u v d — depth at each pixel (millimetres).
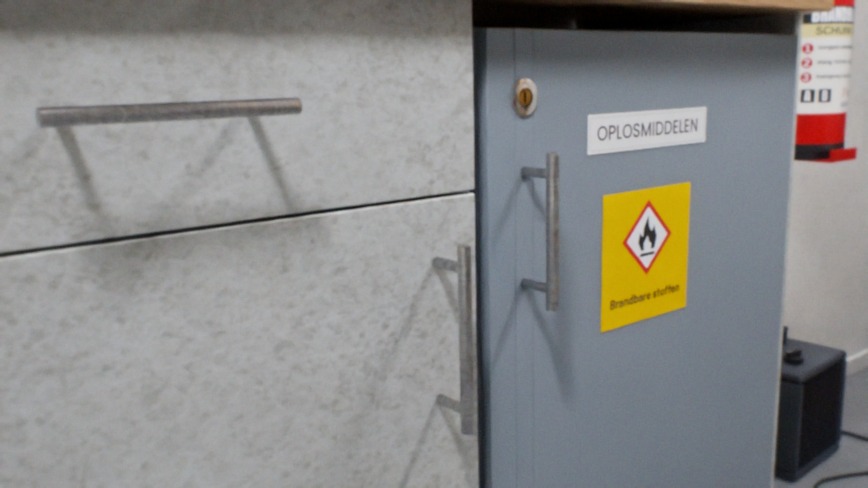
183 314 579
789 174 1075
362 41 637
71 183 521
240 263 601
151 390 573
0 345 509
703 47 922
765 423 1130
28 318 517
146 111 500
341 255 653
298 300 635
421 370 722
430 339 723
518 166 774
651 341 942
